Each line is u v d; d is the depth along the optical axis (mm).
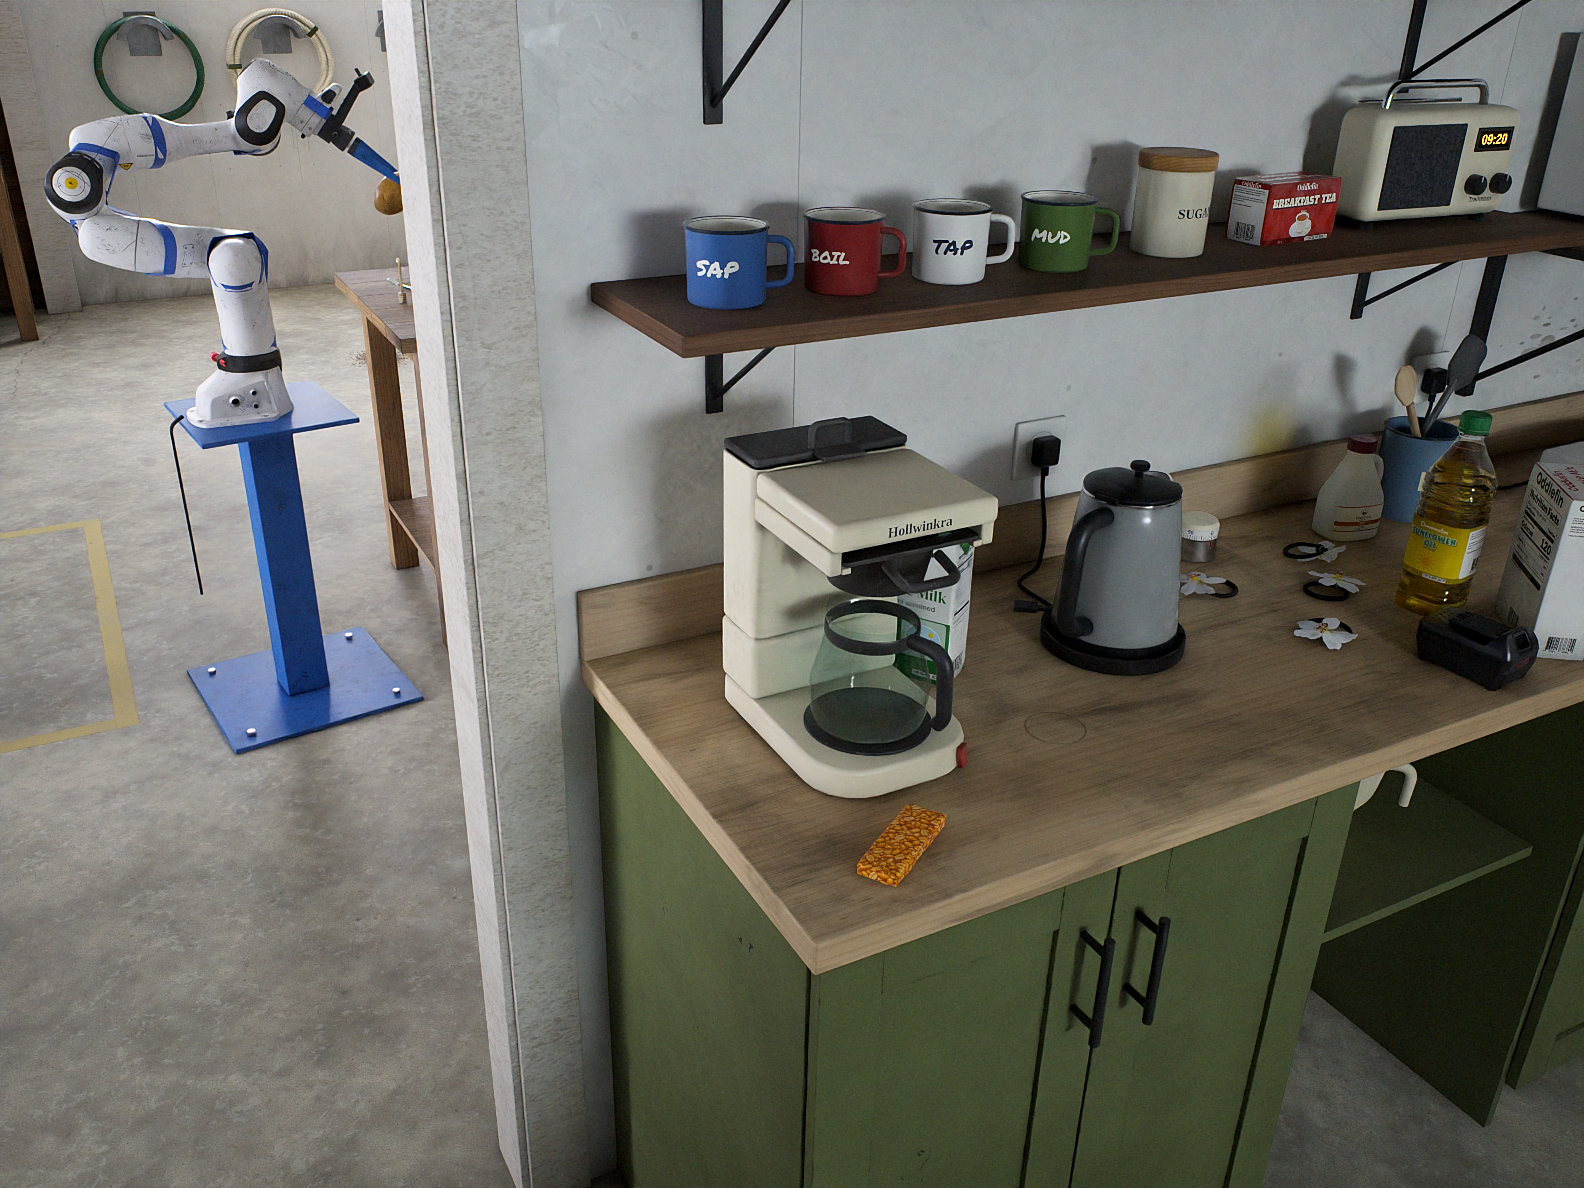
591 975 1889
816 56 1506
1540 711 1644
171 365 5829
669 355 1567
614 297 1429
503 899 1763
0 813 2870
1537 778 1968
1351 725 1555
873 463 1408
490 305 1431
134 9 6341
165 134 2810
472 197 1378
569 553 1608
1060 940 1399
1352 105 1918
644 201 1479
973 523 1326
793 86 1508
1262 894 1563
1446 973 2180
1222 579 1868
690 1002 1592
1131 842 1357
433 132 1345
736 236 1348
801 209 1573
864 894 1263
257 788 2971
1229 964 1589
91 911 2590
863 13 1512
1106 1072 1541
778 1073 1380
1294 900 1586
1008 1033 1435
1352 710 1586
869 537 1270
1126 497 1589
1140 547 1600
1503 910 2062
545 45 1364
